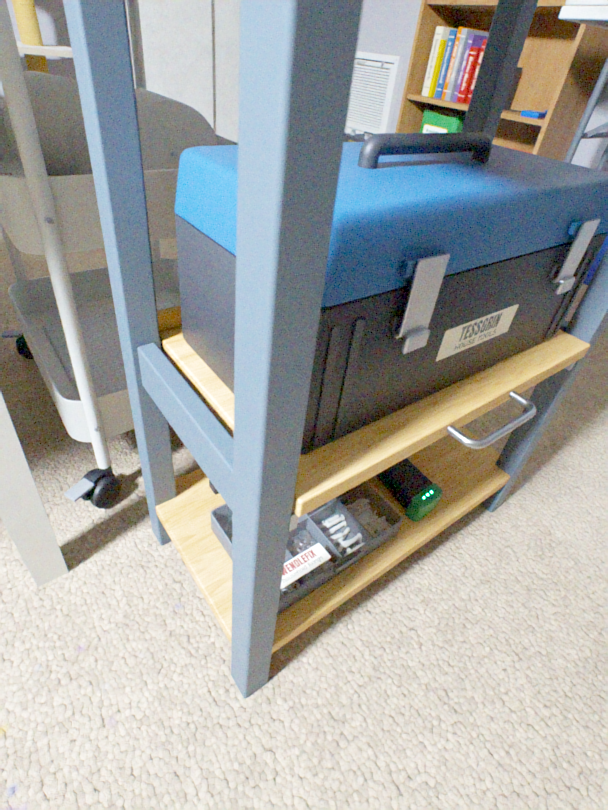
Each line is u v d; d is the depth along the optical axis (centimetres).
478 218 31.6
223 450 33.9
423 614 59.3
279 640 46.5
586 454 87.3
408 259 28.5
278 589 38.0
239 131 17.9
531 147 199.1
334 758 46.3
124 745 45.6
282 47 14.6
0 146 72.2
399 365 35.2
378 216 26.0
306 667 52.9
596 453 87.8
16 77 37.1
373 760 46.5
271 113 16.0
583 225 39.4
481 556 67.1
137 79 78.9
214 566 52.3
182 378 40.3
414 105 219.1
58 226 45.4
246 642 41.1
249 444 26.5
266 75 15.6
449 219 29.7
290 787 44.2
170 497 58.8
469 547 68.1
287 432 26.1
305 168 17.3
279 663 53.0
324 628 56.7
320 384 30.3
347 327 28.7
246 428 26.2
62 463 73.5
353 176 32.3
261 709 49.1
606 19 122.7
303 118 16.1
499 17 50.8
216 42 256.3
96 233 49.3
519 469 68.2
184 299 41.4
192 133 58.0
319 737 47.6
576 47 154.8
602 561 68.3
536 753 48.4
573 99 169.6
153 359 42.1
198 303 39.1
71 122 59.0
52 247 45.6
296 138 16.3
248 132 17.4
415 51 202.8
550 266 42.0
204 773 44.4
